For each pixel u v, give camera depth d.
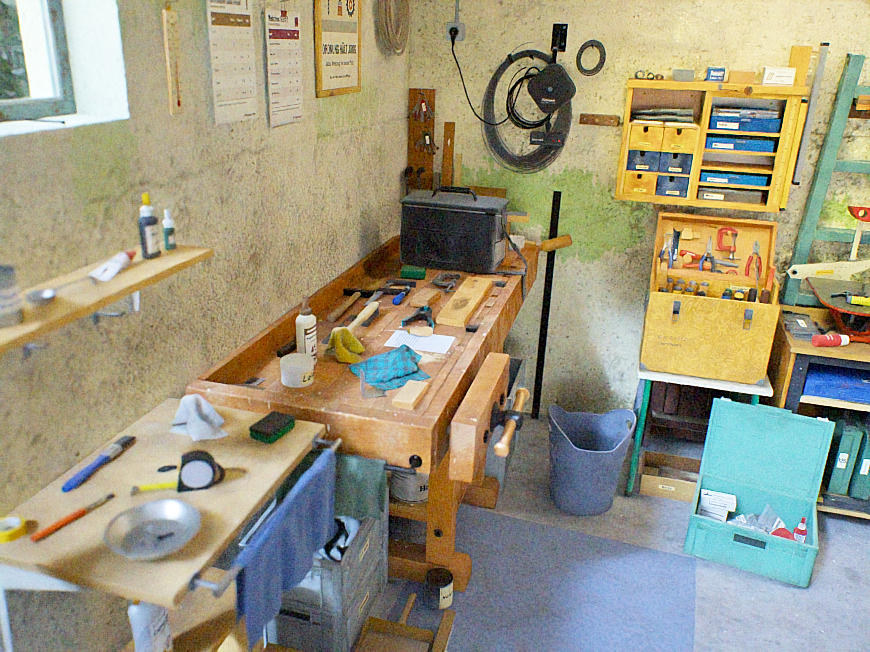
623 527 2.741
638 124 2.798
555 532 2.695
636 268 3.187
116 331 1.536
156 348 1.676
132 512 1.266
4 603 1.293
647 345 2.711
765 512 2.718
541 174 3.161
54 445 1.404
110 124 1.438
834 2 2.657
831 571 2.544
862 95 2.643
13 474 1.315
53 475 1.413
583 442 2.968
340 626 1.998
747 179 2.777
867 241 2.821
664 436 3.393
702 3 2.777
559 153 3.072
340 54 2.420
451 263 2.759
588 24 2.910
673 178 2.986
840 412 2.768
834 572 2.539
